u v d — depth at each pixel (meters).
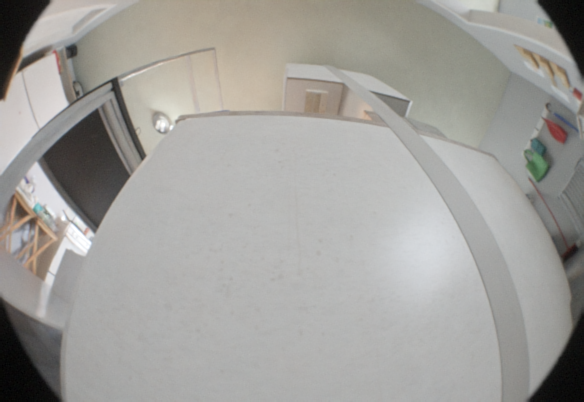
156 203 0.248
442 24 0.999
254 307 0.167
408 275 0.196
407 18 1.073
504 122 1.468
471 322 0.136
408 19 1.079
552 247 0.186
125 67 1.260
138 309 0.138
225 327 0.148
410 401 0.085
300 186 0.295
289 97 1.004
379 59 1.473
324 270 0.202
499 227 0.254
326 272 0.200
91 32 0.693
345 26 1.253
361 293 0.182
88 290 0.127
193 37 1.243
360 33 1.291
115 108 0.330
